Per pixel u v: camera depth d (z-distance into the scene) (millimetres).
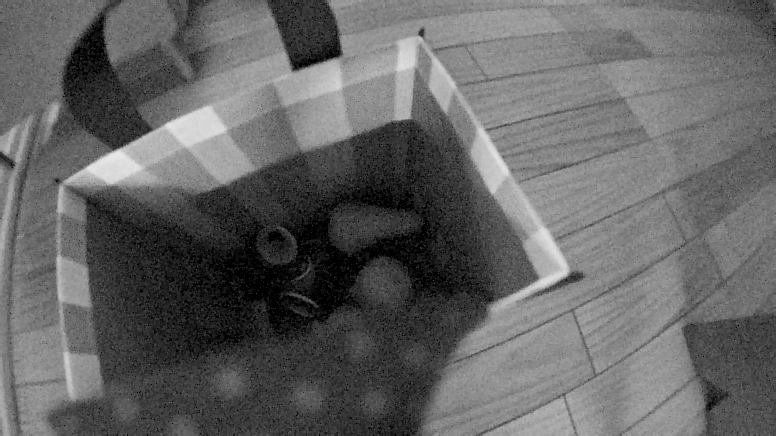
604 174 538
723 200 512
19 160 599
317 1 166
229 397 52
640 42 694
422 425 73
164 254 330
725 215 500
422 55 231
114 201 243
